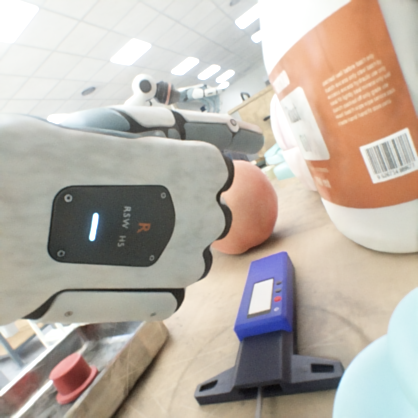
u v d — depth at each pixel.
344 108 0.129
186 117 0.124
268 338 0.128
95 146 0.081
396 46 0.115
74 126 0.087
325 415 0.093
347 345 0.114
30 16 3.080
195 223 0.110
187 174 0.103
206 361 0.148
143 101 0.808
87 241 0.086
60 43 3.779
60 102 5.407
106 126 0.091
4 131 0.068
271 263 0.180
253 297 0.153
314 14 0.120
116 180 0.087
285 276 0.159
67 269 0.085
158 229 0.100
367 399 0.072
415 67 0.117
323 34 0.121
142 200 0.094
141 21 4.248
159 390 0.145
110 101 6.689
